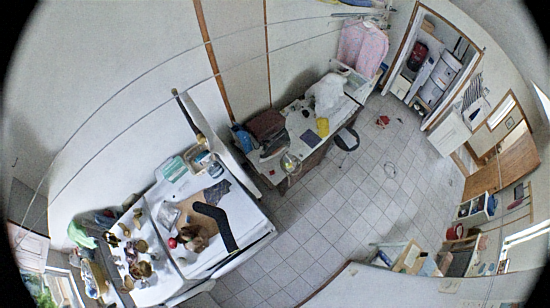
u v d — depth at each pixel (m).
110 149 0.628
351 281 1.081
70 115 0.281
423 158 2.119
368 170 2.051
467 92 0.957
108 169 0.670
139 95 0.627
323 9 1.009
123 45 0.373
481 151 1.853
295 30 1.054
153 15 0.386
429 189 1.863
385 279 0.744
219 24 0.652
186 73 0.774
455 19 0.681
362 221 1.744
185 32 0.584
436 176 1.954
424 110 2.620
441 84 1.770
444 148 1.969
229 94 1.095
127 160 0.785
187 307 1.168
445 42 1.421
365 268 1.104
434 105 2.149
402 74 2.415
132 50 0.432
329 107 1.539
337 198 1.892
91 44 0.214
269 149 1.247
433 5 0.842
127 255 0.645
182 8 0.464
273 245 1.652
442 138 1.932
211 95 1.027
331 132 1.421
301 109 1.543
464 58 1.225
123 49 0.388
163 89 0.729
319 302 1.094
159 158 1.021
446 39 1.356
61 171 0.294
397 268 0.815
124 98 0.557
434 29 1.448
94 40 0.216
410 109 2.639
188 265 0.737
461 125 1.457
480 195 1.081
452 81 1.522
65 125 0.266
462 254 0.937
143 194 1.013
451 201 1.711
